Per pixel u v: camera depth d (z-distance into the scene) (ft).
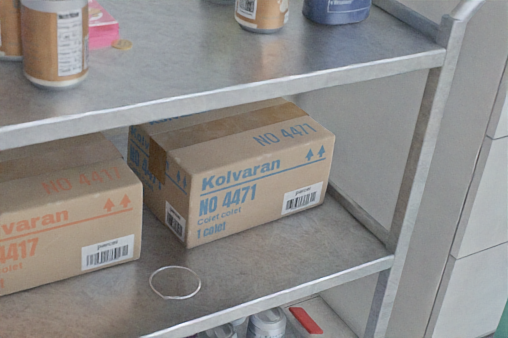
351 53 3.275
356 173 5.428
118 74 2.906
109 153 3.728
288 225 4.125
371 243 4.069
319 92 5.607
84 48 2.714
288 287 3.720
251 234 4.030
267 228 4.086
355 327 5.808
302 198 4.186
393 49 3.354
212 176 3.720
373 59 3.248
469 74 4.367
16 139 2.561
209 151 3.836
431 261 4.947
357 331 5.796
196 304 3.561
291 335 5.037
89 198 3.444
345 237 4.089
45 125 2.590
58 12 2.578
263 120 4.141
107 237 3.605
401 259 4.043
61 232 3.456
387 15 3.676
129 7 3.442
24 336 3.292
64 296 3.516
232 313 3.575
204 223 3.846
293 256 3.916
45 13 2.575
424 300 5.080
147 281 3.655
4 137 2.535
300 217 4.195
